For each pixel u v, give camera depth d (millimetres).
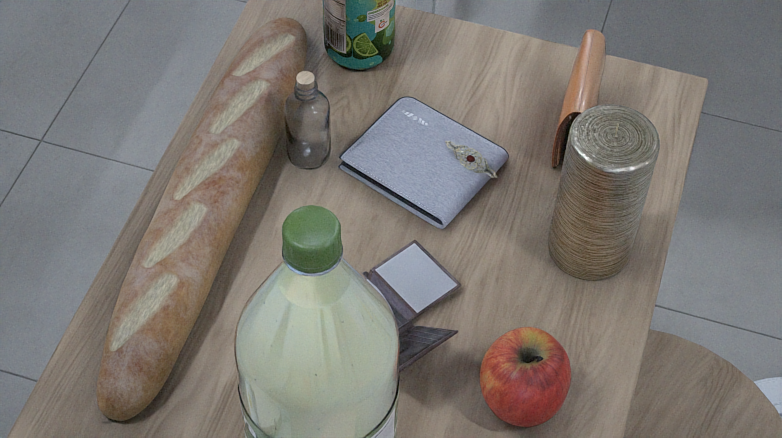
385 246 1129
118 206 2306
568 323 1085
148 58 2519
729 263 2254
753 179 2366
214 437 1017
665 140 1205
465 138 1182
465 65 1258
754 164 2387
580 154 1006
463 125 1191
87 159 2368
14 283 2205
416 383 1049
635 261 1124
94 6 2601
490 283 1107
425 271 1107
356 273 791
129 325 1032
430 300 1090
